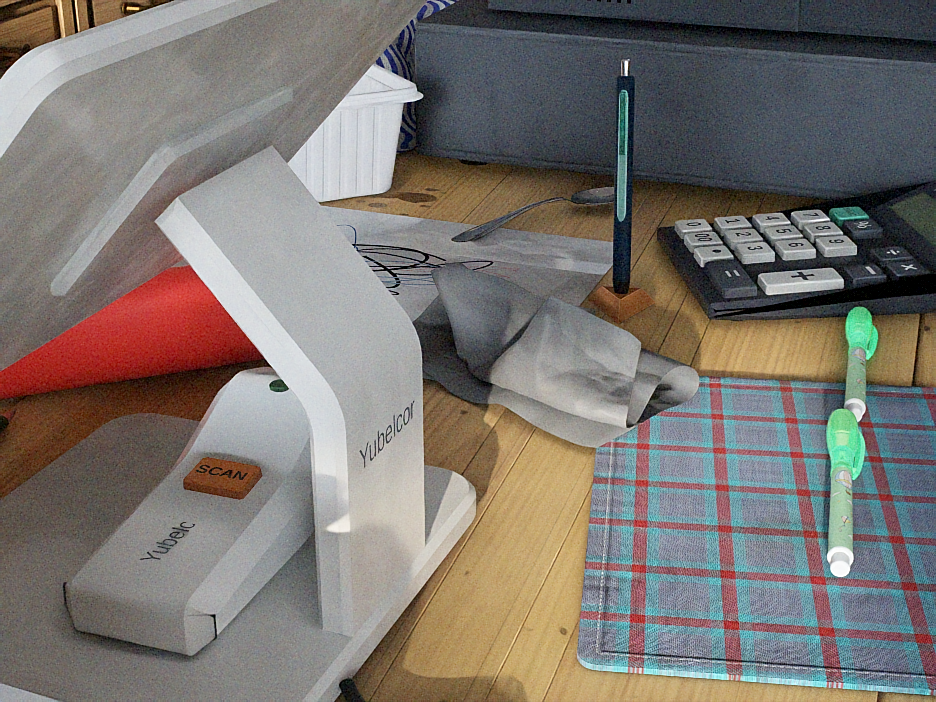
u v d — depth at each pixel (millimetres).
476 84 1088
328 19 522
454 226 1005
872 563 617
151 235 555
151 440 687
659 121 1050
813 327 850
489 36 1072
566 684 548
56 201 441
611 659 556
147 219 527
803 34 1050
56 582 579
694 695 542
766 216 957
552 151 1088
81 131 403
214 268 502
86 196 462
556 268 933
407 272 927
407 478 572
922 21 1005
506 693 543
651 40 1034
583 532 645
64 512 628
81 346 746
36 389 753
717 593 597
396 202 1054
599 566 615
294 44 513
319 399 507
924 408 749
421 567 594
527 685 547
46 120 373
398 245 971
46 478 654
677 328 849
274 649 539
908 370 797
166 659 533
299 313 515
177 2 409
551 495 675
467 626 581
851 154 1011
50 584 578
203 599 525
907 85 981
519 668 556
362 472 530
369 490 539
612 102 1057
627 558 620
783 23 1038
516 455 709
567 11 1090
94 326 747
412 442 571
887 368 799
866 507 659
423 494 591
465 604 595
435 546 607
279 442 600
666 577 607
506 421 742
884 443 714
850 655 559
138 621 527
